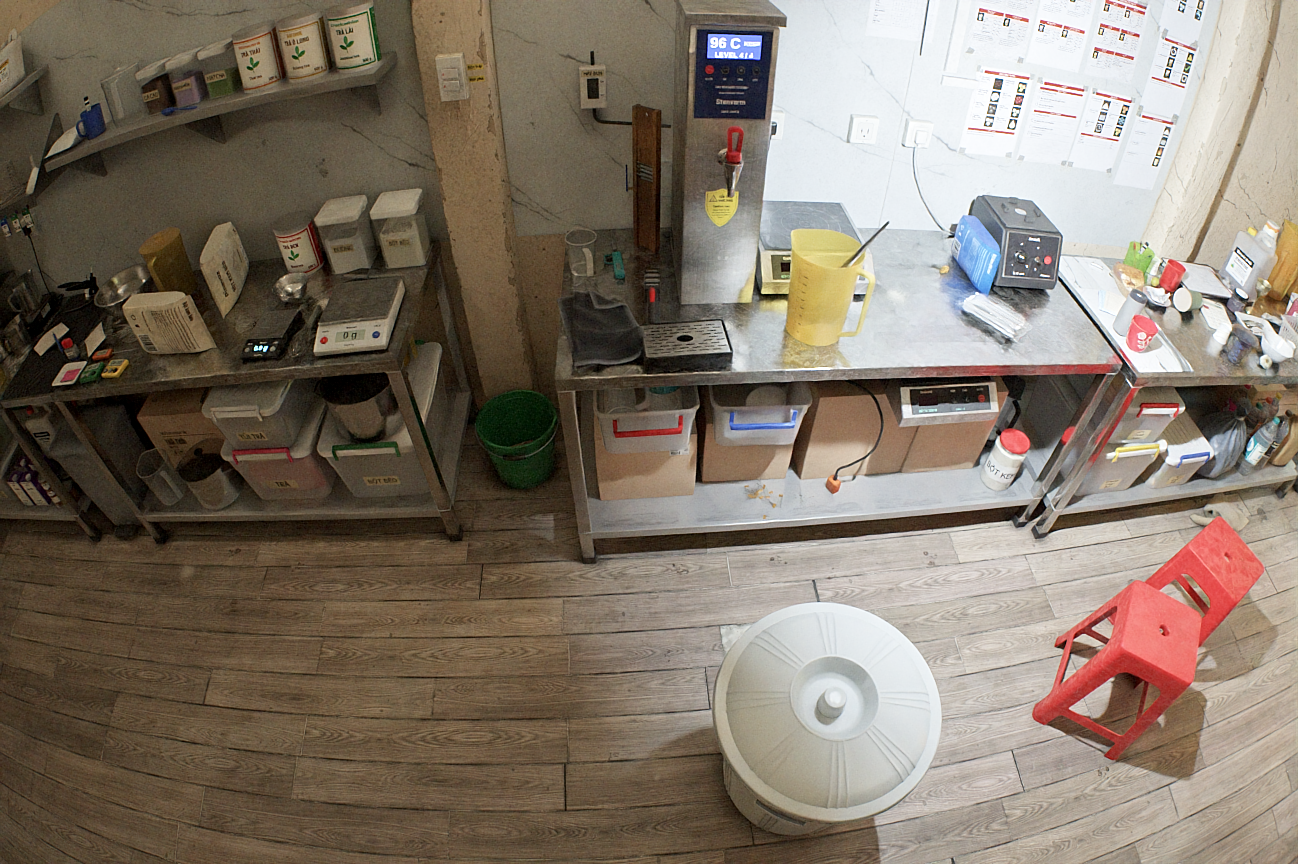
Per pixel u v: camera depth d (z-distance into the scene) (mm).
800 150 1931
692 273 1710
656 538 2219
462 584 2061
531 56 1643
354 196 1820
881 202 2082
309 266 1861
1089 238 2224
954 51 1690
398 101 1677
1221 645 1891
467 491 2325
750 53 1297
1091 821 1526
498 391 2373
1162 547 2205
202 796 1469
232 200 1792
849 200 2070
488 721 1753
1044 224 1854
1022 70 1746
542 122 1790
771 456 2100
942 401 1840
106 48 1295
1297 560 2129
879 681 1297
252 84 1392
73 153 1327
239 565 2040
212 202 1780
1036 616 2018
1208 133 1763
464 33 1472
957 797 1617
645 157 1761
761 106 1391
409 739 1692
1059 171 2013
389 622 1947
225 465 1954
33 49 1148
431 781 1615
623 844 1537
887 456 2151
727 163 1388
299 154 1733
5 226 1348
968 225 1905
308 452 1876
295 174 1777
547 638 1948
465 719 1752
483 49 1512
